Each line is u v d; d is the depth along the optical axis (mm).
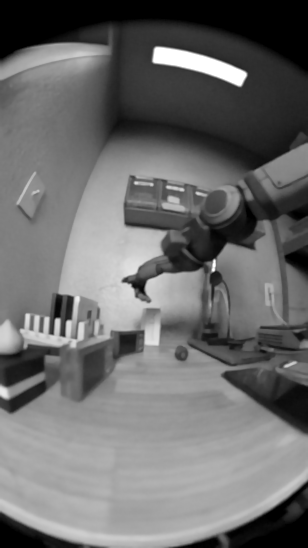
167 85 438
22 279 327
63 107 216
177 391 157
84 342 148
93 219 609
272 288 623
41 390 106
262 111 426
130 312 568
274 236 711
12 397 70
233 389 151
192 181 699
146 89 483
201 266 220
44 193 341
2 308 256
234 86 315
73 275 567
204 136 819
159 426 92
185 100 550
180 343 498
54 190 388
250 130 651
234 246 659
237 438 68
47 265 449
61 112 225
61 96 173
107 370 183
